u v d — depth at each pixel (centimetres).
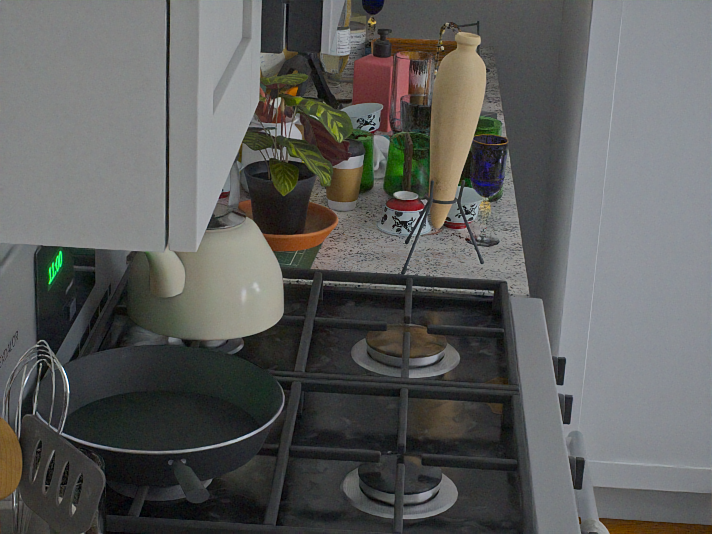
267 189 233.3
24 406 167.4
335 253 235.6
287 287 222.4
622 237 322.9
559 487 171.2
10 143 99.0
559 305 334.4
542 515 165.4
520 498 163.3
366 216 252.1
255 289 196.4
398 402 192.0
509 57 371.4
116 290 209.8
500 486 173.4
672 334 329.7
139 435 170.1
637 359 331.9
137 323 198.5
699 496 349.2
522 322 214.2
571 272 325.3
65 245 101.1
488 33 369.7
